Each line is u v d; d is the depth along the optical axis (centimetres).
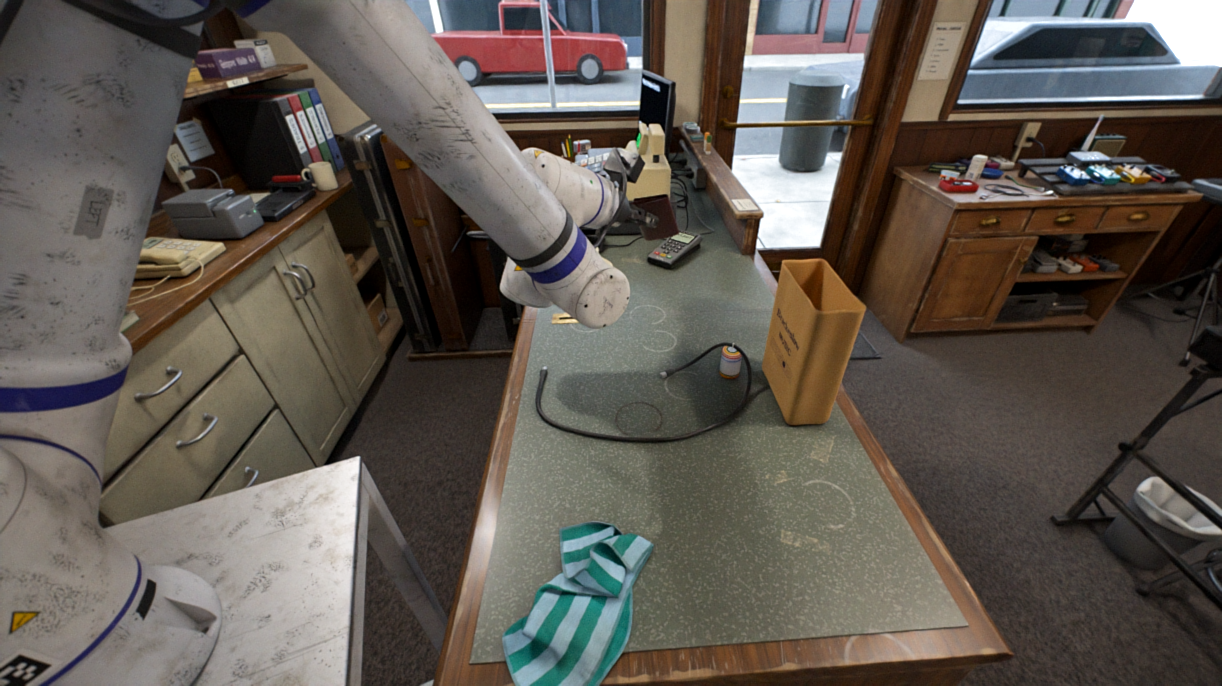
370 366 218.8
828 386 76.9
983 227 216.2
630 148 158.1
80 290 44.0
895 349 251.2
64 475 44.2
